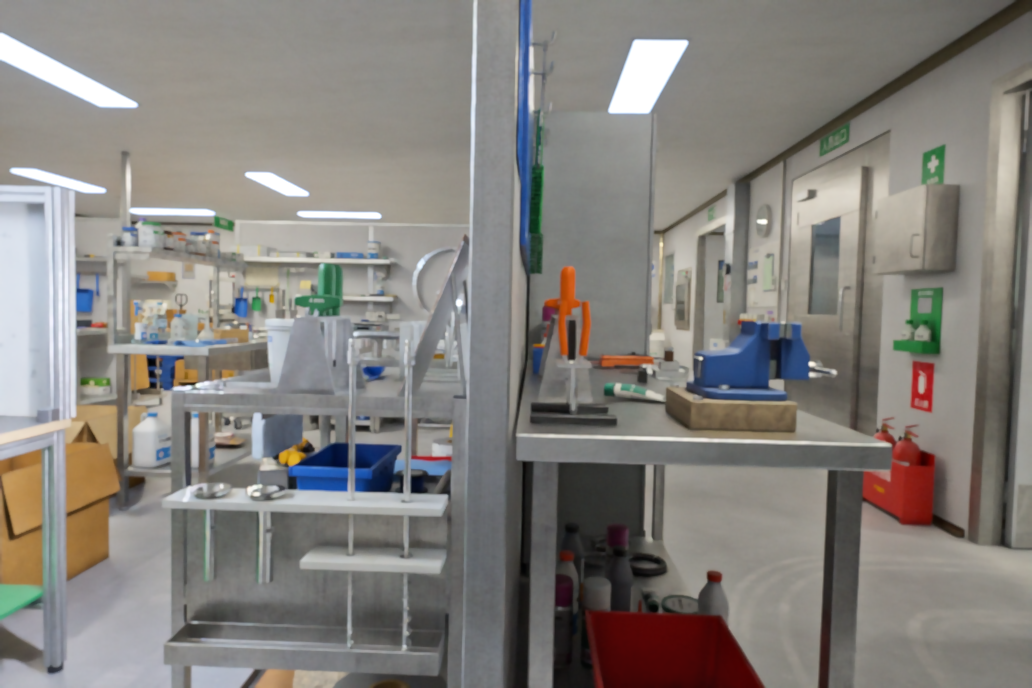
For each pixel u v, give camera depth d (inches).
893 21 119.41
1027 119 127.12
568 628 60.48
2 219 72.10
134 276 242.59
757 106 169.29
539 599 39.09
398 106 175.93
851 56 135.74
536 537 38.93
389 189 298.36
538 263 77.77
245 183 291.51
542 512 38.86
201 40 134.91
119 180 291.01
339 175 269.32
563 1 114.54
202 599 43.89
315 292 230.57
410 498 42.24
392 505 40.65
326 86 161.28
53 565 71.06
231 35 132.08
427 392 52.59
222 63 147.48
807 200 195.60
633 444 37.49
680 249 373.96
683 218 364.64
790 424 40.29
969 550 116.74
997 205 116.65
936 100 135.46
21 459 104.34
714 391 41.08
